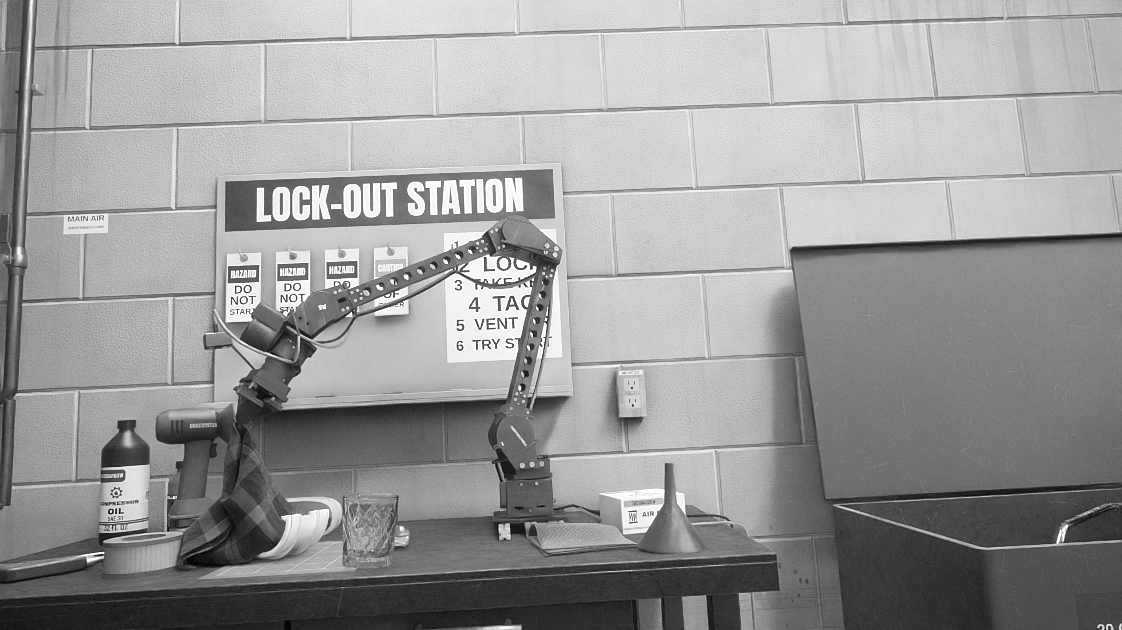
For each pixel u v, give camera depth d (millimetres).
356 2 1835
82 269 1727
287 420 1690
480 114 1808
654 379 1729
